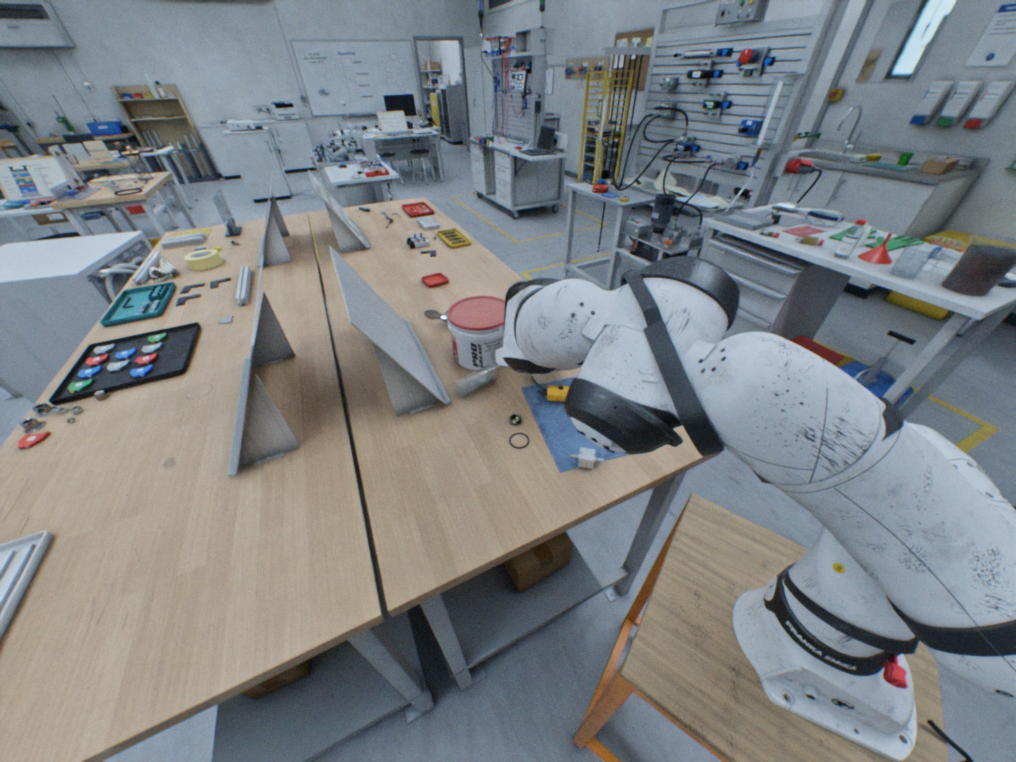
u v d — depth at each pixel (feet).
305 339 3.901
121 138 21.804
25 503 2.441
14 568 2.102
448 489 2.447
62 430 2.952
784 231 6.153
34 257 5.843
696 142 8.365
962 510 0.923
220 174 24.749
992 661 0.884
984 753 3.396
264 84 23.244
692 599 2.024
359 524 2.271
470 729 3.601
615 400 1.100
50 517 2.357
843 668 1.481
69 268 5.451
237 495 2.450
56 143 19.704
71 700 1.652
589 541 5.012
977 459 5.890
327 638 1.812
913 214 8.518
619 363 1.128
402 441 2.779
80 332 5.778
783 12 16.870
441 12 24.884
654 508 3.268
